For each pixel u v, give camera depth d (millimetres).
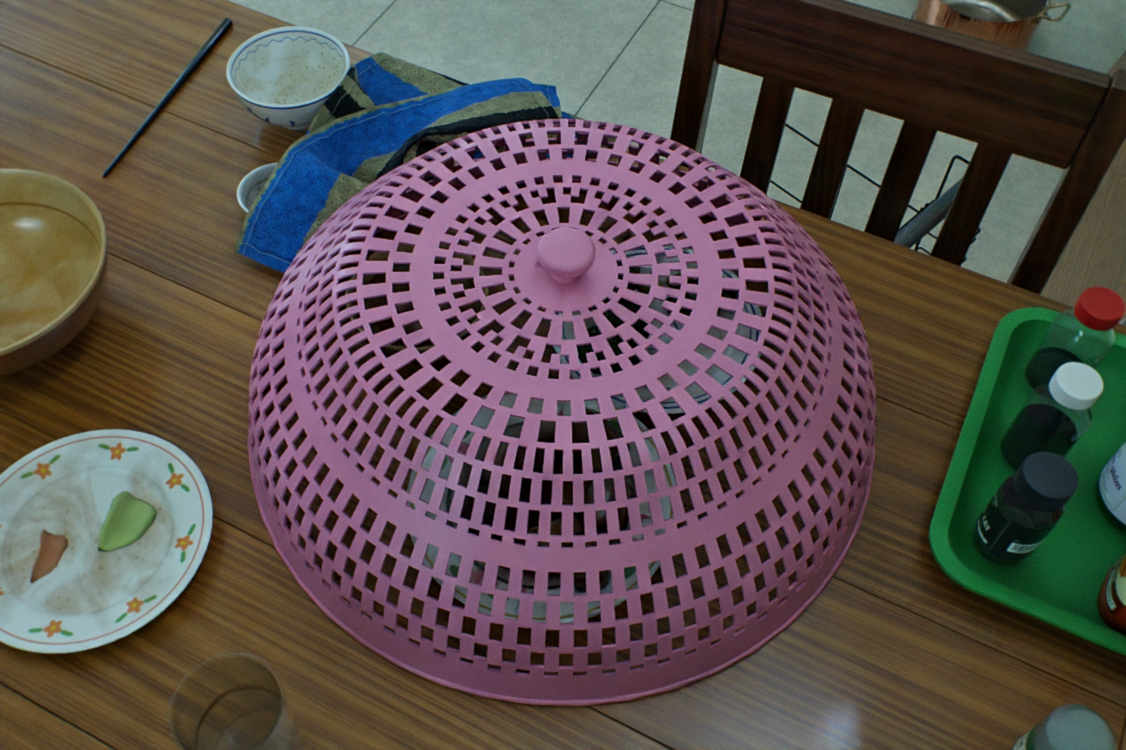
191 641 790
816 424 759
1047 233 1055
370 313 751
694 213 806
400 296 759
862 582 823
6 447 879
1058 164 1013
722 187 823
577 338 741
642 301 759
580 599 706
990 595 792
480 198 812
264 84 1093
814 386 762
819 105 2222
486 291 899
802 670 784
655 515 701
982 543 825
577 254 750
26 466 848
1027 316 937
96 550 821
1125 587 768
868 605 812
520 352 733
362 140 1048
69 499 845
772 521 735
